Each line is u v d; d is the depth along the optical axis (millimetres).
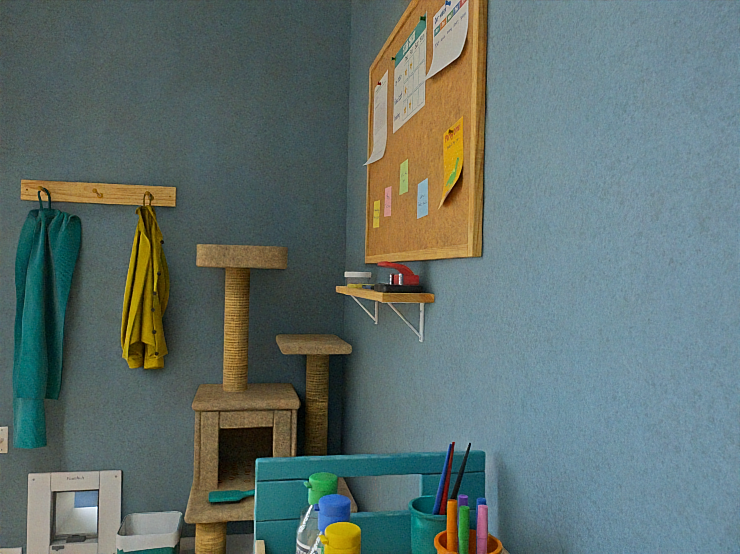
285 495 860
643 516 593
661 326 574
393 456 892
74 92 2152
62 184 2132
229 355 2080
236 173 2265
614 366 645
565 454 737
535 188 829
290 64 2302
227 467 2153
